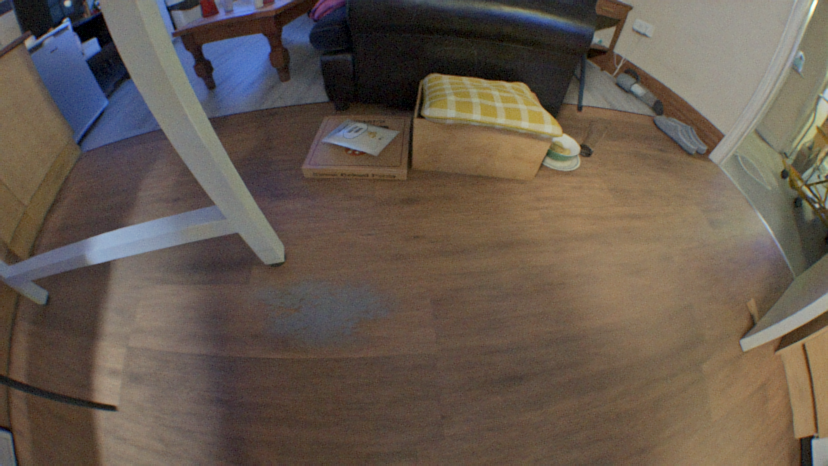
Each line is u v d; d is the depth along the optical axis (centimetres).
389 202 82.3
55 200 87.2
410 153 94.9
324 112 111.0
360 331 61.1
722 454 33.6
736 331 54.9
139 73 23.9
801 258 68.3
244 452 44.3
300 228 77.0
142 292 64.0
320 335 60.3
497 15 67.3
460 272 69.6
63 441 32.8
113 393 46.7
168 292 64.6
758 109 68.0
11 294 52.5
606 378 53.1
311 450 45.9
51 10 62.2
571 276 68.6
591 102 125.2
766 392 39.6
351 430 48.8
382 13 70.8
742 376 46.0
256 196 84.0
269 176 89.0
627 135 109.2
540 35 70.1
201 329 59.5
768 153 128.7
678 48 99.6
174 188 87.1
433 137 78.2
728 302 60.9
